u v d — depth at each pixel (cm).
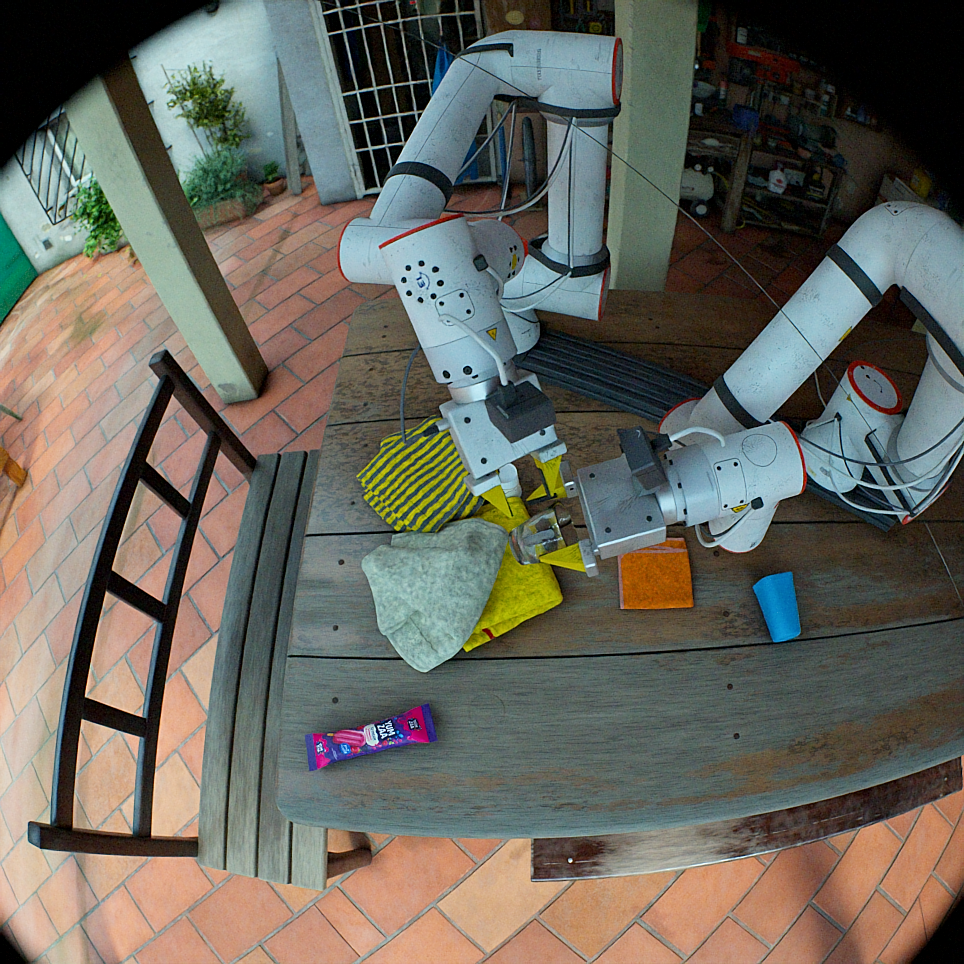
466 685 78.3
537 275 83.8
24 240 329.7
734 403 54.7
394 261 39.5
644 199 132.9
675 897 121.5
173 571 109.2
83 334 281.5
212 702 114.7
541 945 119.8
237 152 315.5
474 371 43.6
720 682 74.1
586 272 78.9
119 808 144.6
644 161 120.4
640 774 69.7
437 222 37.1
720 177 262.1
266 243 289.9
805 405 96.1
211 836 100.0
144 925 124.3
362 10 235.2
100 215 304.6
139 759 90.1
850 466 76.1
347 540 91.3
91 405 241.0
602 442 95.3
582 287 81.9
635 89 98.7
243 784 105.5
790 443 45.3
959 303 28.6
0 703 164.8
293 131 272.2
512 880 129.9
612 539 50.4
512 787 70.9
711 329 107.6
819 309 43.7
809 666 73.0
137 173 113.0
